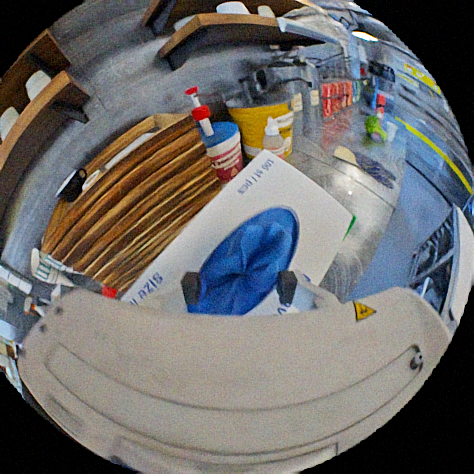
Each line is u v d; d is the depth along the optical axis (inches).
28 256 15.99
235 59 18.59
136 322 2.01
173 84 17.83
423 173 35.70
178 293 3.58
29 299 13.08
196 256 5.03
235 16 5.62
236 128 20.18
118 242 13.17
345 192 17.96
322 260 4.64
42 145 11.15
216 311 3.35
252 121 20.04
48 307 16.96
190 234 5.28
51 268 17.84
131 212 12.38
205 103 22.65
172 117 12.28
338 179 19.50
